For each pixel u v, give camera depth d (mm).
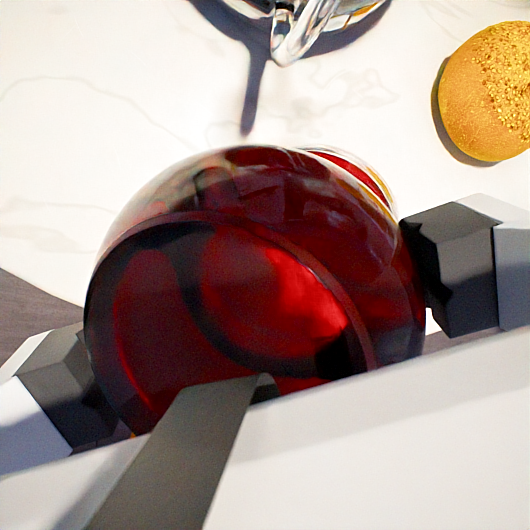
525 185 247
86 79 176
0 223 172
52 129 174
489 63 198
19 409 62
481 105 202
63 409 66
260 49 195
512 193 245
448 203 68
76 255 181
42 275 178
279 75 199
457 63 207
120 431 921
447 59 224
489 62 197
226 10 189
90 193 181
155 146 186
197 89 189
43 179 175
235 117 195
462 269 58
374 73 213
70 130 176
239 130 196
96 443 909
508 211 57
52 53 172
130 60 180
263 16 179
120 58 179
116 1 176
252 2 172
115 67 179
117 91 180
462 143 217
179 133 189
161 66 184
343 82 209
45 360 64
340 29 196
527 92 199
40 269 178
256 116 198
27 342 74
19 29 168
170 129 187
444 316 62
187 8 185
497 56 197
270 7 171
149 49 182
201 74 189
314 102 205
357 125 213
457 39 225
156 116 185
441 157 229
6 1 165
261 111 198
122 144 182
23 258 175
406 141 222
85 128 178
